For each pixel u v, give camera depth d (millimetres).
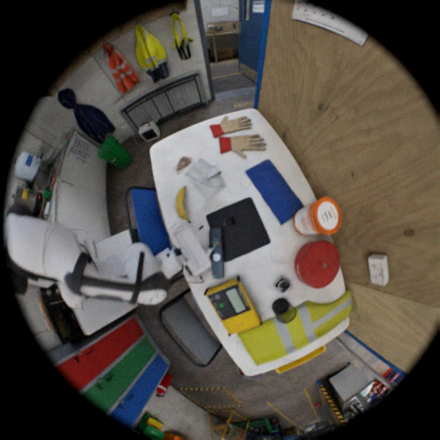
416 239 142
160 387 728
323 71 190
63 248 108
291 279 536
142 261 272
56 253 91
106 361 386
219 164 608
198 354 483
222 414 822
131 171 1431
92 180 1093
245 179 596
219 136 631
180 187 598
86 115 617
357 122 221
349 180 372
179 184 600
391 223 237
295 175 595
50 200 471
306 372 1012
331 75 180
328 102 270
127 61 417
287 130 580
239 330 453
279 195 579
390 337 174
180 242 424
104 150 984
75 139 679
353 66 95
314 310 500
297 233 561
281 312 508
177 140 636
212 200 586
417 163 95
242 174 599
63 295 165
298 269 495
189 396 947
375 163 234
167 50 535
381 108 120
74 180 777
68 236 128
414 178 119
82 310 468
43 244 68
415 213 139
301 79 289
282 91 422
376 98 113
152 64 593
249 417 779
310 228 429
